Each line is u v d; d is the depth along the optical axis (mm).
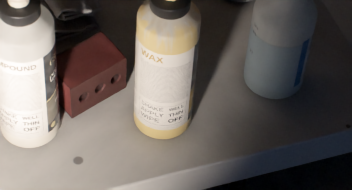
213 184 1086
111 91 1103
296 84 1109
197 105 1108
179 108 1038
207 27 1188
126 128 1081
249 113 1105
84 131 1075
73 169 1042
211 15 1201
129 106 1102
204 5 1212
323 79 1143
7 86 983
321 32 1192
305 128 1095
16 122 1023
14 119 1020
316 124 1100
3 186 1024
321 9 1218
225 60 1154
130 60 1146
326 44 1180
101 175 1039
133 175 1041
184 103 1037
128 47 1159
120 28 1179
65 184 1029
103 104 1101
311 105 1117
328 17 1209
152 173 1044
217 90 1124
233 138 1080
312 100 1122
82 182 1032
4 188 1022
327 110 1114
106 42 1091
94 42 1091
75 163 1047
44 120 1028
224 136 1081
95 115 1091
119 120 1088
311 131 1093
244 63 1153
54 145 1061
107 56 1079
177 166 1052
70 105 1069
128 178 1038
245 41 1176
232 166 1072
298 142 1083
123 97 1110
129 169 1046
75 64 1069
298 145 1085
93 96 1085
